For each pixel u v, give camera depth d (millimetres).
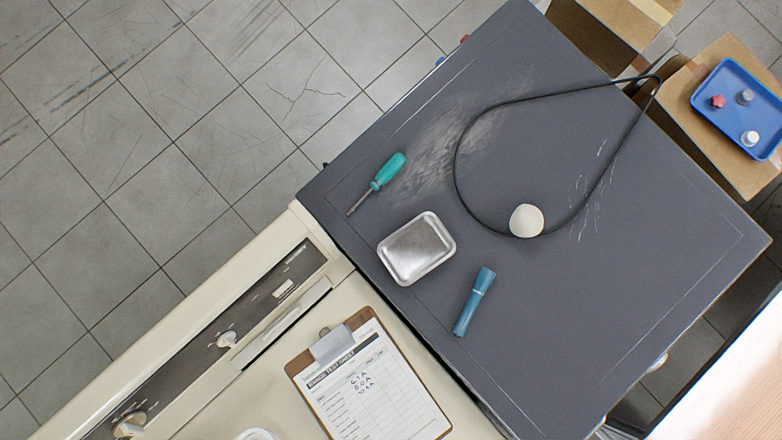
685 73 1850
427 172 1391
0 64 2477
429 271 1356
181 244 2361
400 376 1385
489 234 1368
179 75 2466
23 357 2298
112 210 2382
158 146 2421
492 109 1413
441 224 1347
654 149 1396
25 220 2378
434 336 1336
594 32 1895
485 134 1404
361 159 1398
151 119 2438
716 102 1804
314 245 1316
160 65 2472
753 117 1823
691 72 1851
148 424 1370
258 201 2386
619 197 1380
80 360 2296
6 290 2337
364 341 1397
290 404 1382
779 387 1502
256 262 1250
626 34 1828
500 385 1318
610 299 1345
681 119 1829
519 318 1339
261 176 2401
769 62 2465
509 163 1393
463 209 1377
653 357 1328
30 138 2428
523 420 1309
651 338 1334
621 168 1390
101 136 2428
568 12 1912
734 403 1496
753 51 2472
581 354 1327
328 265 1429
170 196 2390
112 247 2360
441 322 1339
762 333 1522
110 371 1219
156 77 2465
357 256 1364
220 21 2500
